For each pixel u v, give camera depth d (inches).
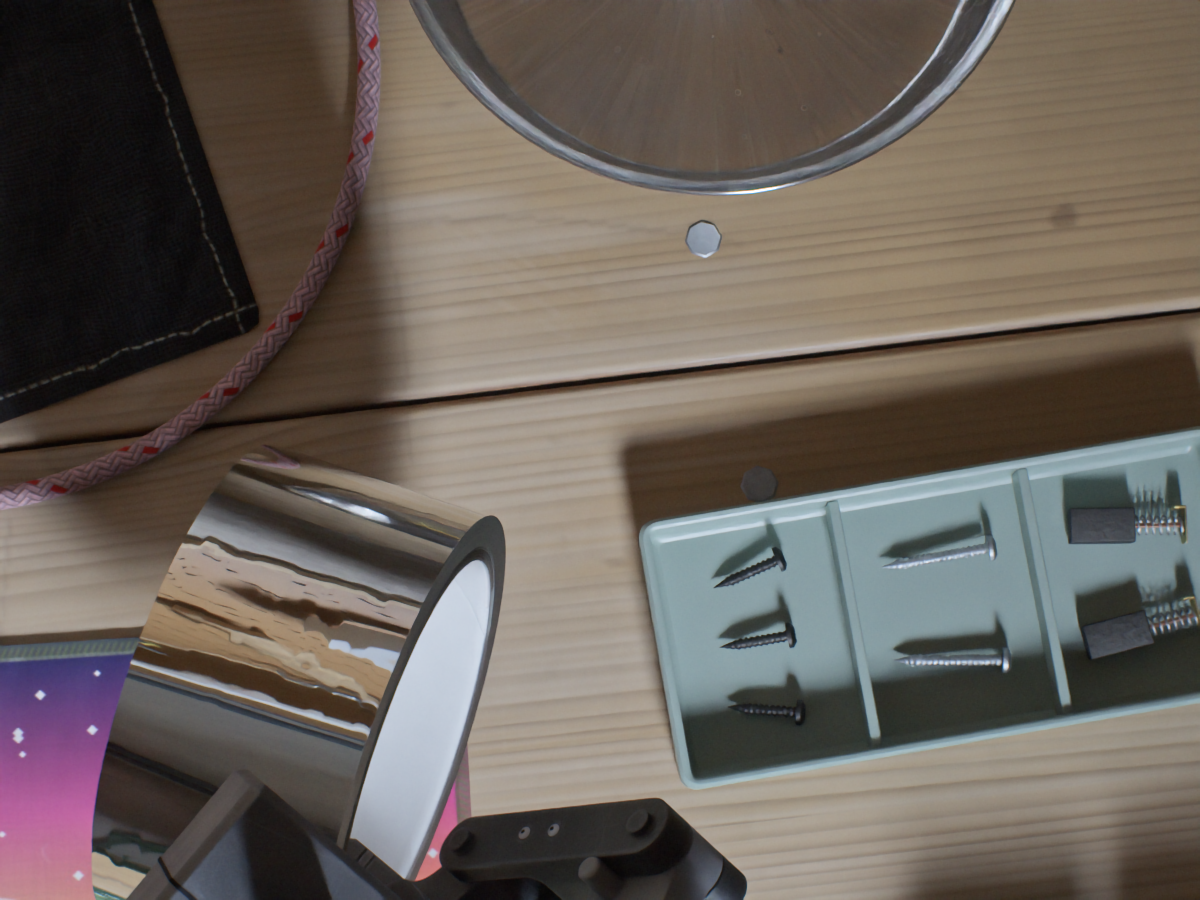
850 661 28.91
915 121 28.05
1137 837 28.80
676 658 28.91
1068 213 29.56
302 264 29.54
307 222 29.59
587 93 29.25
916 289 29.47
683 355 29.41
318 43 29.82
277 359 29.43
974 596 28.98
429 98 29.74
